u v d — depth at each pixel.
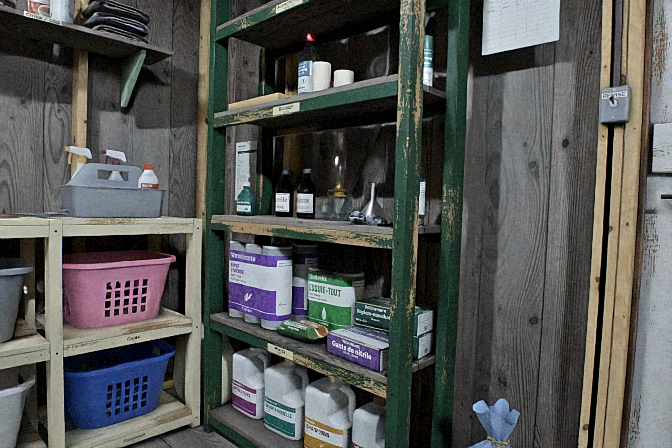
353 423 1.375
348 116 1.633
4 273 1.358
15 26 1.587
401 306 1.139
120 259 1.945
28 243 1.690
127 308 1.715
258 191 1.941
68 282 1.577
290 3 1.419
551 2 1.163
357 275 1.497
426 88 1.238
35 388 1.729
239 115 1.618
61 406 1.469
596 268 1.105
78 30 1.626
